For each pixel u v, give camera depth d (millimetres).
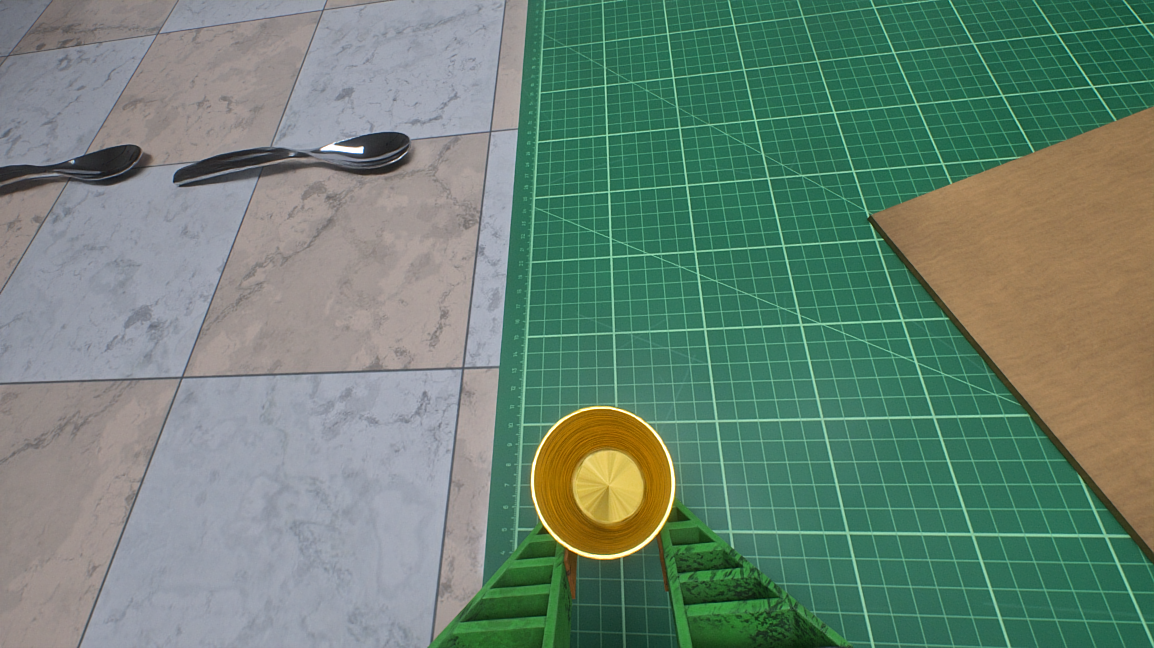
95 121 410
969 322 225
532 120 331
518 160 317
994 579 185
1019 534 190
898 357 226
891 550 193
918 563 190
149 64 438
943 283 235
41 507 258
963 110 283
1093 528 187
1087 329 216
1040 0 313
